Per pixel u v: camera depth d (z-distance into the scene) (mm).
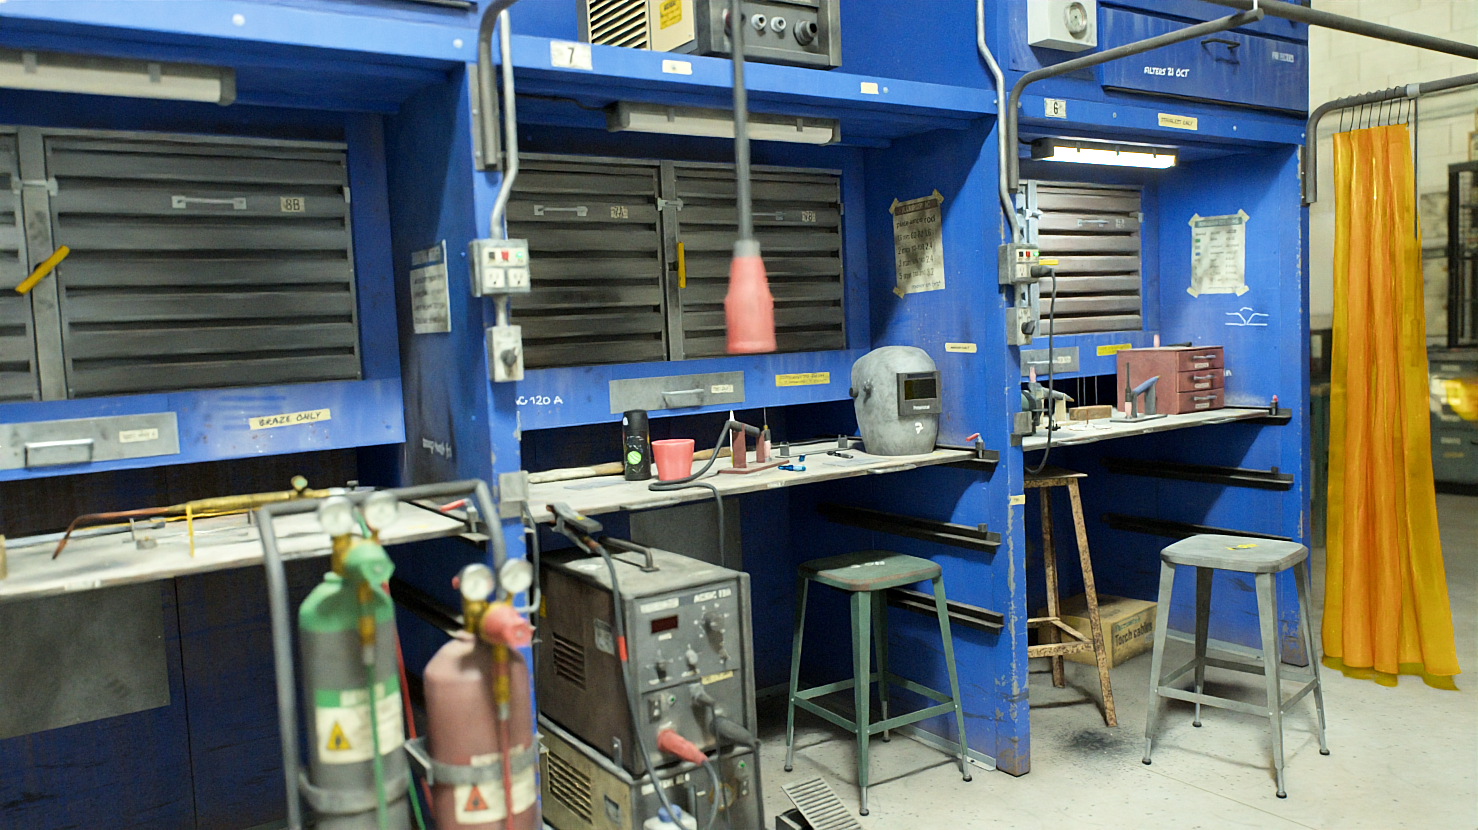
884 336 3360
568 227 2884
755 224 3176
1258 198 3855
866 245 3381
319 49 1981
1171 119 3312
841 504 3598
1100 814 2809
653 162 2962
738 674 2300
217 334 2387
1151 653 4101
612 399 2909
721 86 2416
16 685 2588
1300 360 3775
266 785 2911
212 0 1845
